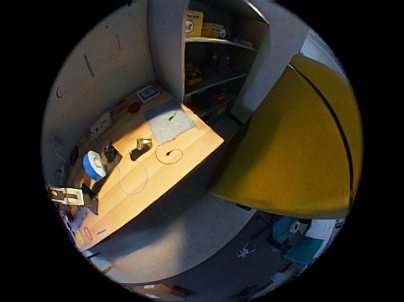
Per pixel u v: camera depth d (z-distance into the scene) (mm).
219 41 311
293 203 110
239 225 898
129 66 379
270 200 178
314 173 92
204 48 620
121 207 281
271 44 389
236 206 1005
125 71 386
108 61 225
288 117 249
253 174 332
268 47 438
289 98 266
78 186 230
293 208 106
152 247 650
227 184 539
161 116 489
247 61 706
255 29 341
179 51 275
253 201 243
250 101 1069
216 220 917
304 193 96
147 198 324
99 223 196
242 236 828
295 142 182
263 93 862
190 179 1093
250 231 858
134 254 512
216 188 702
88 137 375
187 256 660
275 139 292
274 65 544
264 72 681
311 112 135
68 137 228
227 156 982
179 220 877
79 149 324
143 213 841
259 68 688
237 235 834
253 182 302
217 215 945
